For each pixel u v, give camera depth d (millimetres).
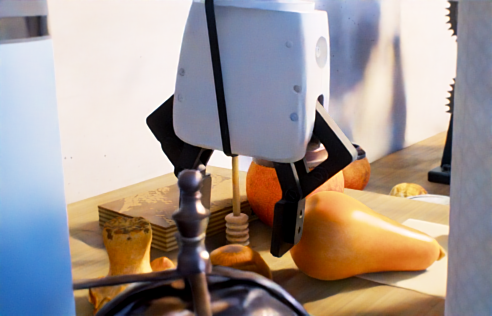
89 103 771
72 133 757
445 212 674
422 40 1467
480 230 284
